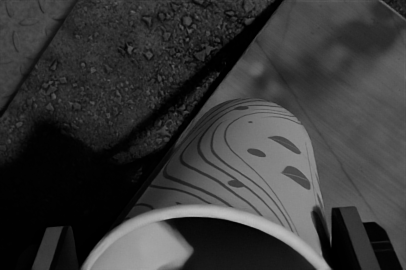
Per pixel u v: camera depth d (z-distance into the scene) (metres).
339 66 0.401
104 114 1.276
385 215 0.419
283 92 0.409
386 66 0.397
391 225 0.420
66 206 1.333
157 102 1.257
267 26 0.401
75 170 1.312
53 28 0.841
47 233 0.206
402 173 0.411
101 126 1.283
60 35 1.251
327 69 0.402
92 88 1.267
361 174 0.415
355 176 0.415
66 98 1.279
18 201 1.344
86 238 1.343
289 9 0.397
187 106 1.251
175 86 1.245
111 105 1.270
